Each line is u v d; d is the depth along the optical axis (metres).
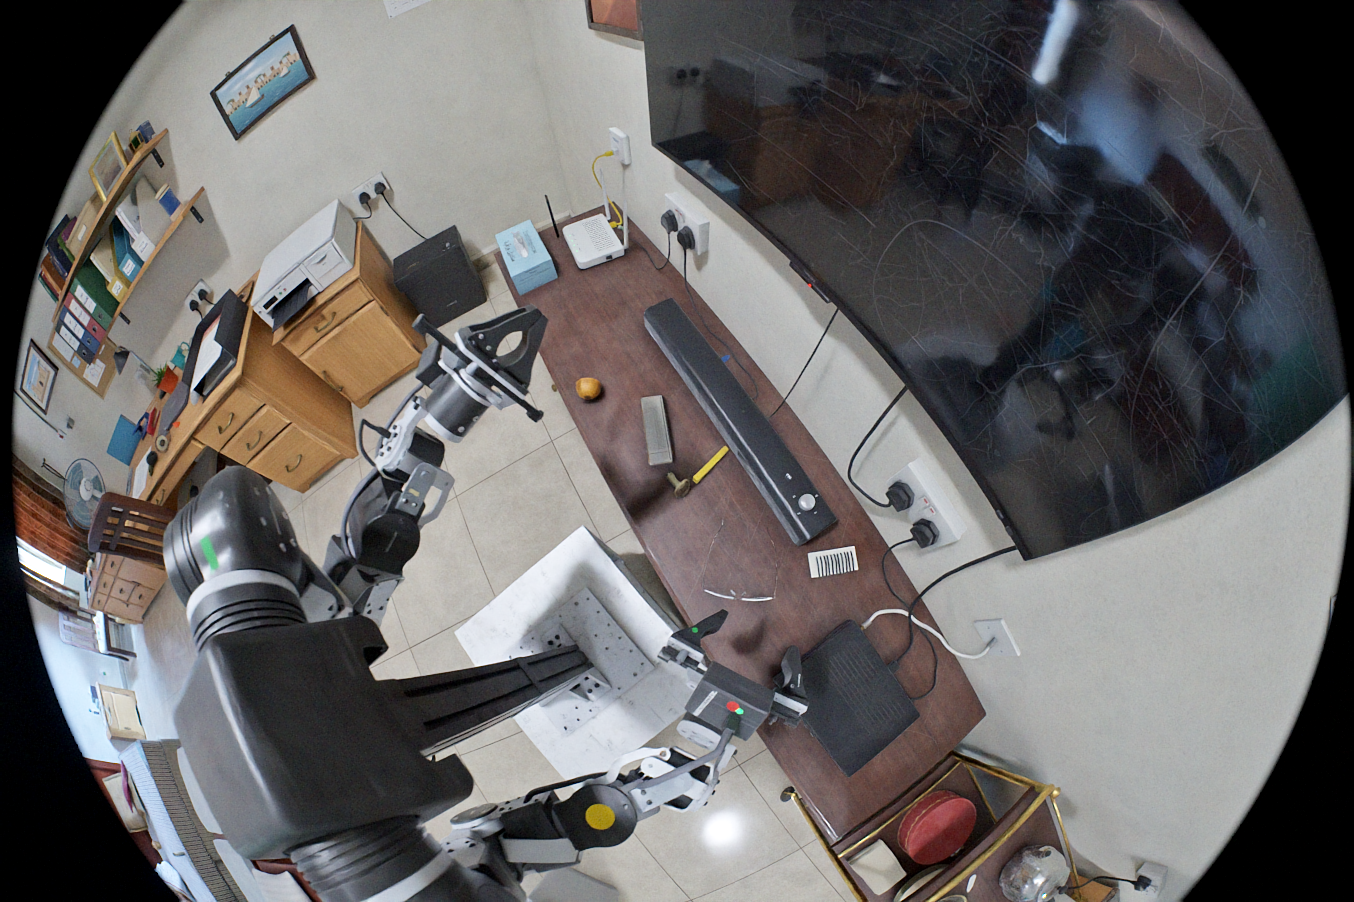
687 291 0.990
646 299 1.018
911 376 0.458
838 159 0.364
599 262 1.064
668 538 0.794
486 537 1.345
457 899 0.098
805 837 0.933
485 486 1.415
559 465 1.441
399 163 1.134
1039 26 0.089
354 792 0.107
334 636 0.182
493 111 1.187
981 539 0.529
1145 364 0.170
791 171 0.440
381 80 0.787
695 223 0.808
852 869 0.570
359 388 1.448
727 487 0.830
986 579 0.547
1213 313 0.091
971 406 0.387
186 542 0.123
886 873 0.536
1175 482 0.164
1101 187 0.140
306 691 0.129
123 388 0.594
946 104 0.214
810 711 0.624
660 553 0.784
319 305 1.029
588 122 1.038
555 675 0.578
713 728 0.347
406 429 0.338
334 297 1.066
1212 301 0.088
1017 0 0.084
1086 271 0.191
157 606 1.056
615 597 0.826
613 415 0.895
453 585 1.279
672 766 0.313
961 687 0.650
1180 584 0.191
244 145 0.565
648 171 0.911
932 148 0.258
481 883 0.125
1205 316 0.099
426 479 0.345
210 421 0.786
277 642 0.131
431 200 1.372
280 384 1.034
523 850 0.243
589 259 1.041
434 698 0.270
